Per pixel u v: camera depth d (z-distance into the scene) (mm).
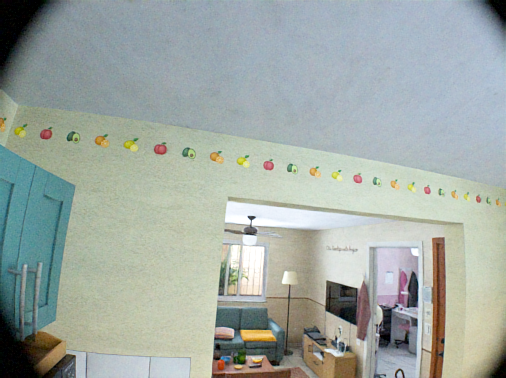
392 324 5246
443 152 970
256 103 741
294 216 3271
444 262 2366
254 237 3431
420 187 1173
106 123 853
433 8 383
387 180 1126
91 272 755
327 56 535
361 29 454
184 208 871
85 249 763
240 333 4277
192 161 910
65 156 796
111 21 457
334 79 610
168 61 579
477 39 425
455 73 532
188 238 856
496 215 1305
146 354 751
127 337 746
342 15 428
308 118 806
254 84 653
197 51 544
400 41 469
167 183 872
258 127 891
